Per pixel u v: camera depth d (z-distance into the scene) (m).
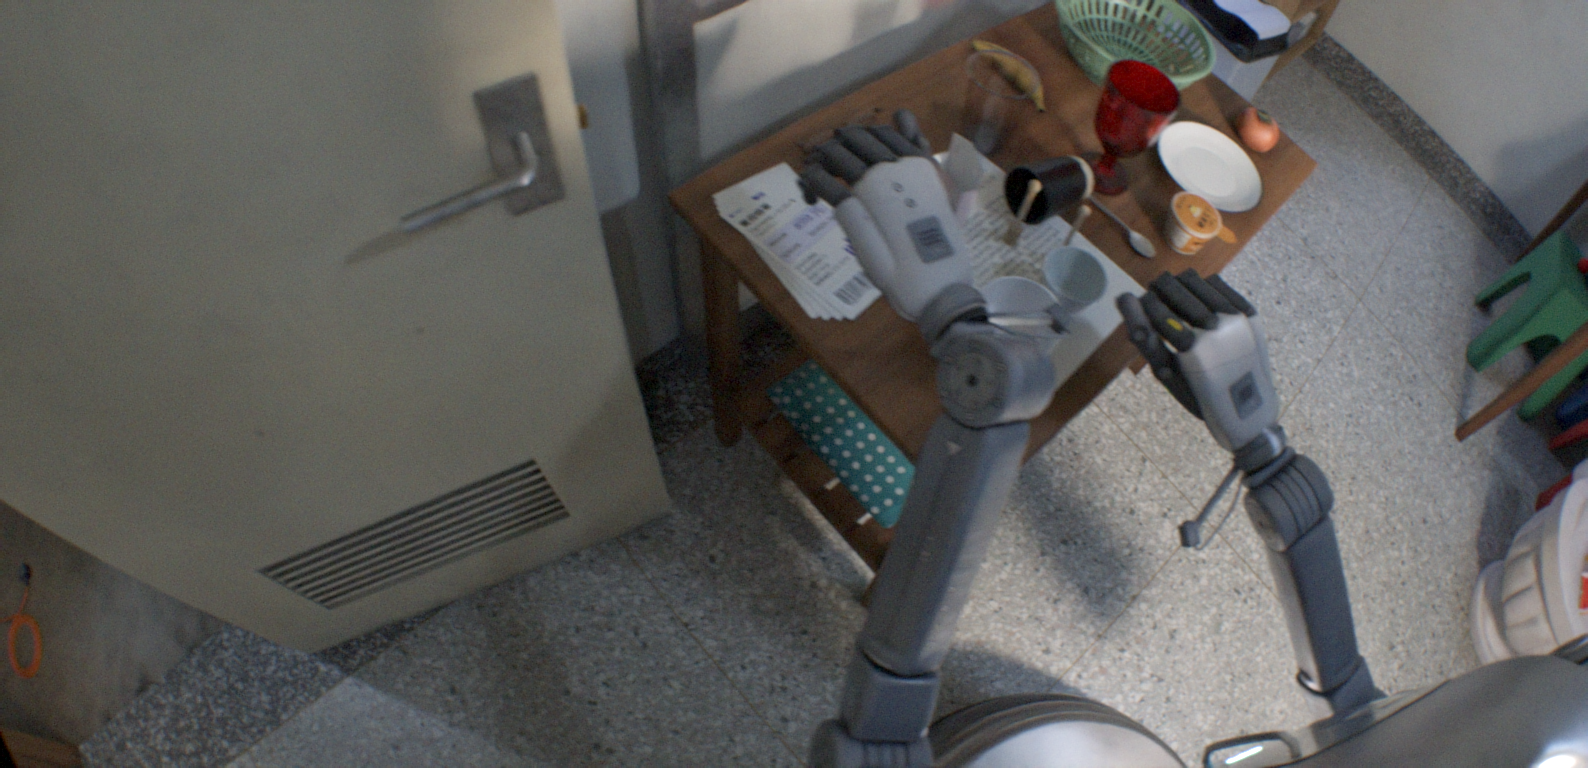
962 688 1.391
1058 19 1.220
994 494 0.691
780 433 1.349
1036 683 1.403
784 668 1.388
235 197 0.485
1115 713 1.183
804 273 0.920
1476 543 1.593
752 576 1.467
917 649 0.715
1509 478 1.699
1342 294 1.941
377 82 0.487
